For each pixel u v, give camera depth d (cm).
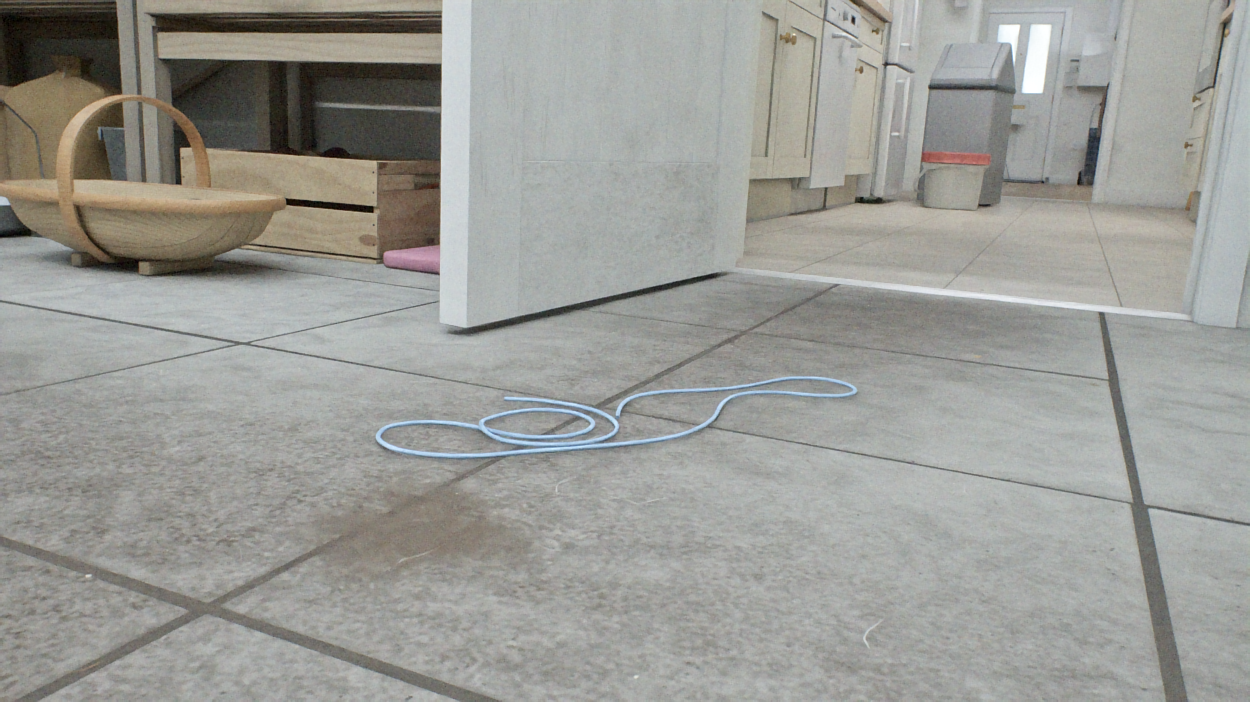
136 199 141.5
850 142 424.0
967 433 87.5
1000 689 45.6
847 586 55.4
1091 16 1116.6
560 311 138.8
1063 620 52.8
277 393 89.0
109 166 214.2
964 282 193.2
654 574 55.6
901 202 510.5
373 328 120.2
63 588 50.7
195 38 181.8
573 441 79.3
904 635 50.1
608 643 47.8
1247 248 151.1
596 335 123.1
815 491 70.5
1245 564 61.7
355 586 52.3
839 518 65.6
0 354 98.4
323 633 47.4
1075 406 99.6
